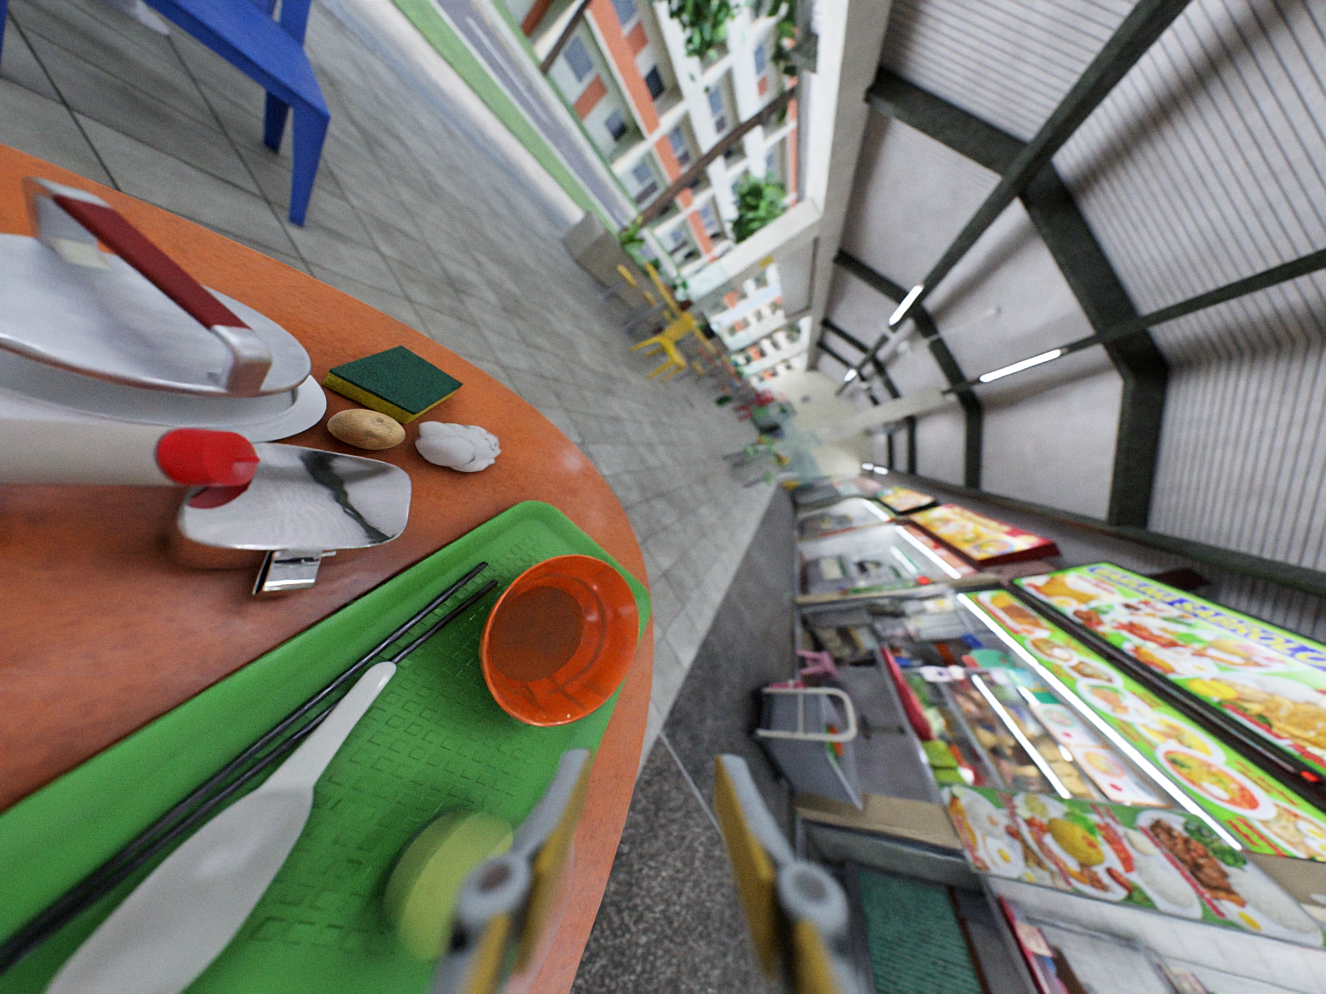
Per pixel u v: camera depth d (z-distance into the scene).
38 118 0.675
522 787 0.246
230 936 0.124
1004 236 3.032
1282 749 1.304
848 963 0.069
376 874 0.173
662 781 1.149
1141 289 2.297
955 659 3.490
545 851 0.086
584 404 2.038
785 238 4.221
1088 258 2.417
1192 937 1.147
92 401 0.171
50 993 0.102
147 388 0.158
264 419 0.217
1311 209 1.535
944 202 3.224
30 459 0.114
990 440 4.684
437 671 0.238
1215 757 1.474
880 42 2.360
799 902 0.076
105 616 0.150
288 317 0.275
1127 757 3.099
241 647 0.176
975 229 2.829
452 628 0.259
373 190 1.402
